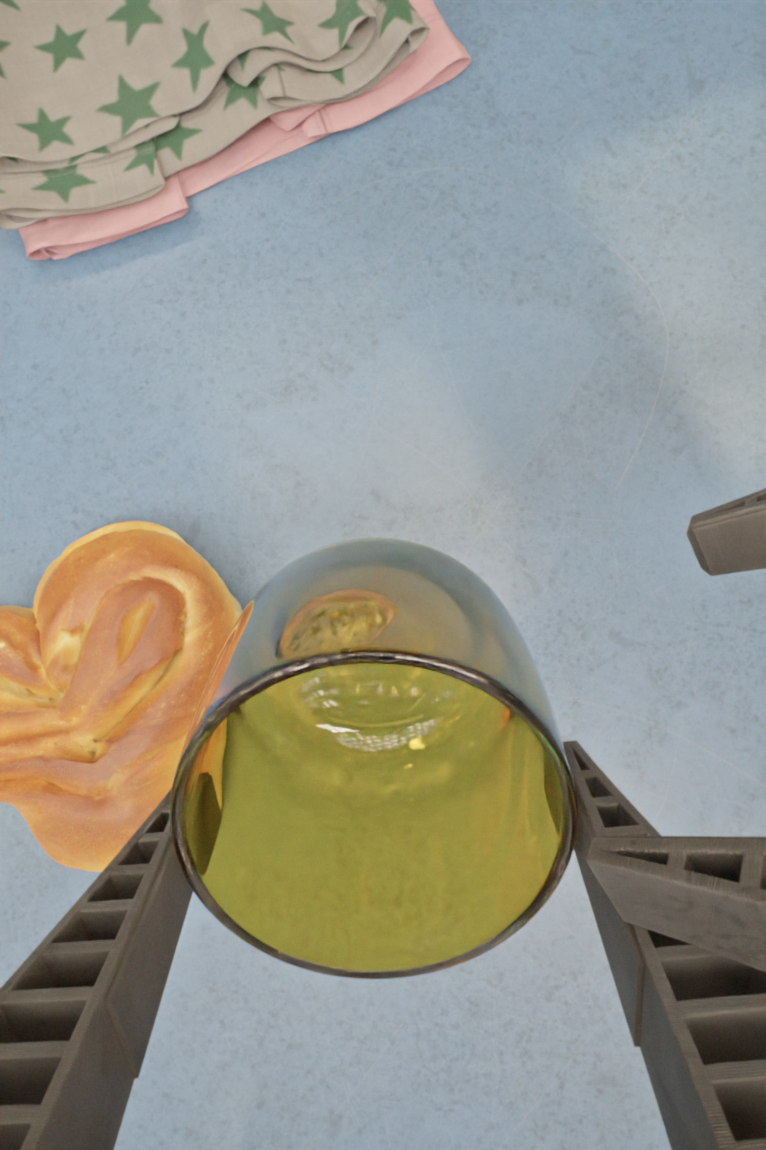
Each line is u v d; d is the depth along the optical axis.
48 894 0.334
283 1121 0.317
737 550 0.154
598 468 0.349
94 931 0.129
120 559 0.306
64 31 0.374
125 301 0.371
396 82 0.376
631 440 0.351
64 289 0.373
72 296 0.373
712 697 0.333
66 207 0.358
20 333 0.371
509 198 0.370
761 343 0.354
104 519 0.356
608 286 0.361
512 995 0.320
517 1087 0.314
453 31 0.384
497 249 0.366
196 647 0.306
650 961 0.105
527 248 0.366
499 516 0.348
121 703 0.298
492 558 0.346
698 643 0.337
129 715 0.301
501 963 0.322
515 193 0.370
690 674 0.335
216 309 0.368
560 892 0.325
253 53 0.348
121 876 0.136
